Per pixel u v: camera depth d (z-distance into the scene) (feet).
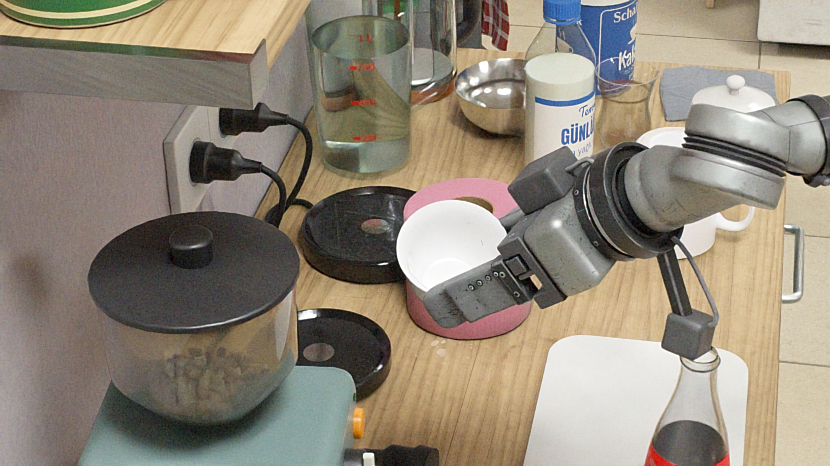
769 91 5.871
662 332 4.720
